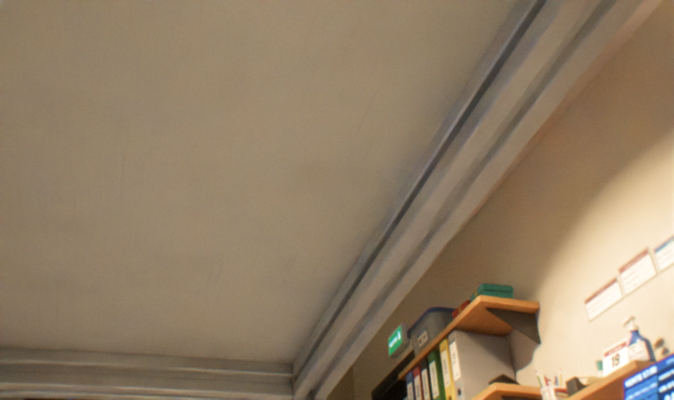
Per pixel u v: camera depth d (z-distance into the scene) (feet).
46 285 2.433
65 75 1.640
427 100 1.742
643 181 8.430
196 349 2.918
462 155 1.694
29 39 1.553
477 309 9.993
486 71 1.600
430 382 11.012
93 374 2.838
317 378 2.842
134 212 2.097
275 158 1.908
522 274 10.564
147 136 1.819
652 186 8.282
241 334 2.818
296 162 1.926
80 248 2.249
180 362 2.950
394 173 1.981
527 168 10.837
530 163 10.778
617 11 1.358
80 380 2.815
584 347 9.025
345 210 2.125
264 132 1.819
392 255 2.071
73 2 1.475
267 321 2.731
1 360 2.786
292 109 1.752
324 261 2.370
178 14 1.504
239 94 1.703
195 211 2.103
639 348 7.617
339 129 1.819
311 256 2.341
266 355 2.997
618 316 8.517
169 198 2.045
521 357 10.313
